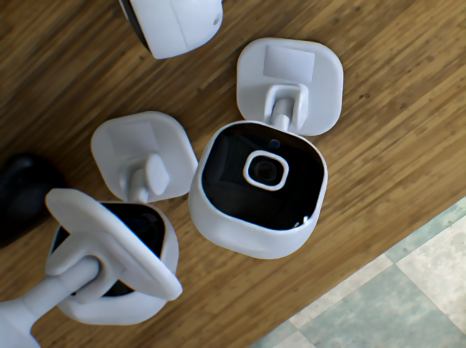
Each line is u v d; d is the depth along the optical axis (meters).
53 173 0.552
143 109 0.536
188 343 0.608
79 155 0.555
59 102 0.540
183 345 0.610
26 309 0.354
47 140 0.553
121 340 0.614
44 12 0.516
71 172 0.561
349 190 0.544
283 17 0.501
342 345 1.603
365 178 0.539
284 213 0.434
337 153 0.534
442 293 1.531
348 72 0.511
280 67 0.508
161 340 0.610
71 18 0.516
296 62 0.505
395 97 0.514
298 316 1.586
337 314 1.575
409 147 0.527
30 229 0.536
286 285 0.579
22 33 0.523
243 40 0.510
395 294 1.543
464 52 0.498
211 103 0.529
